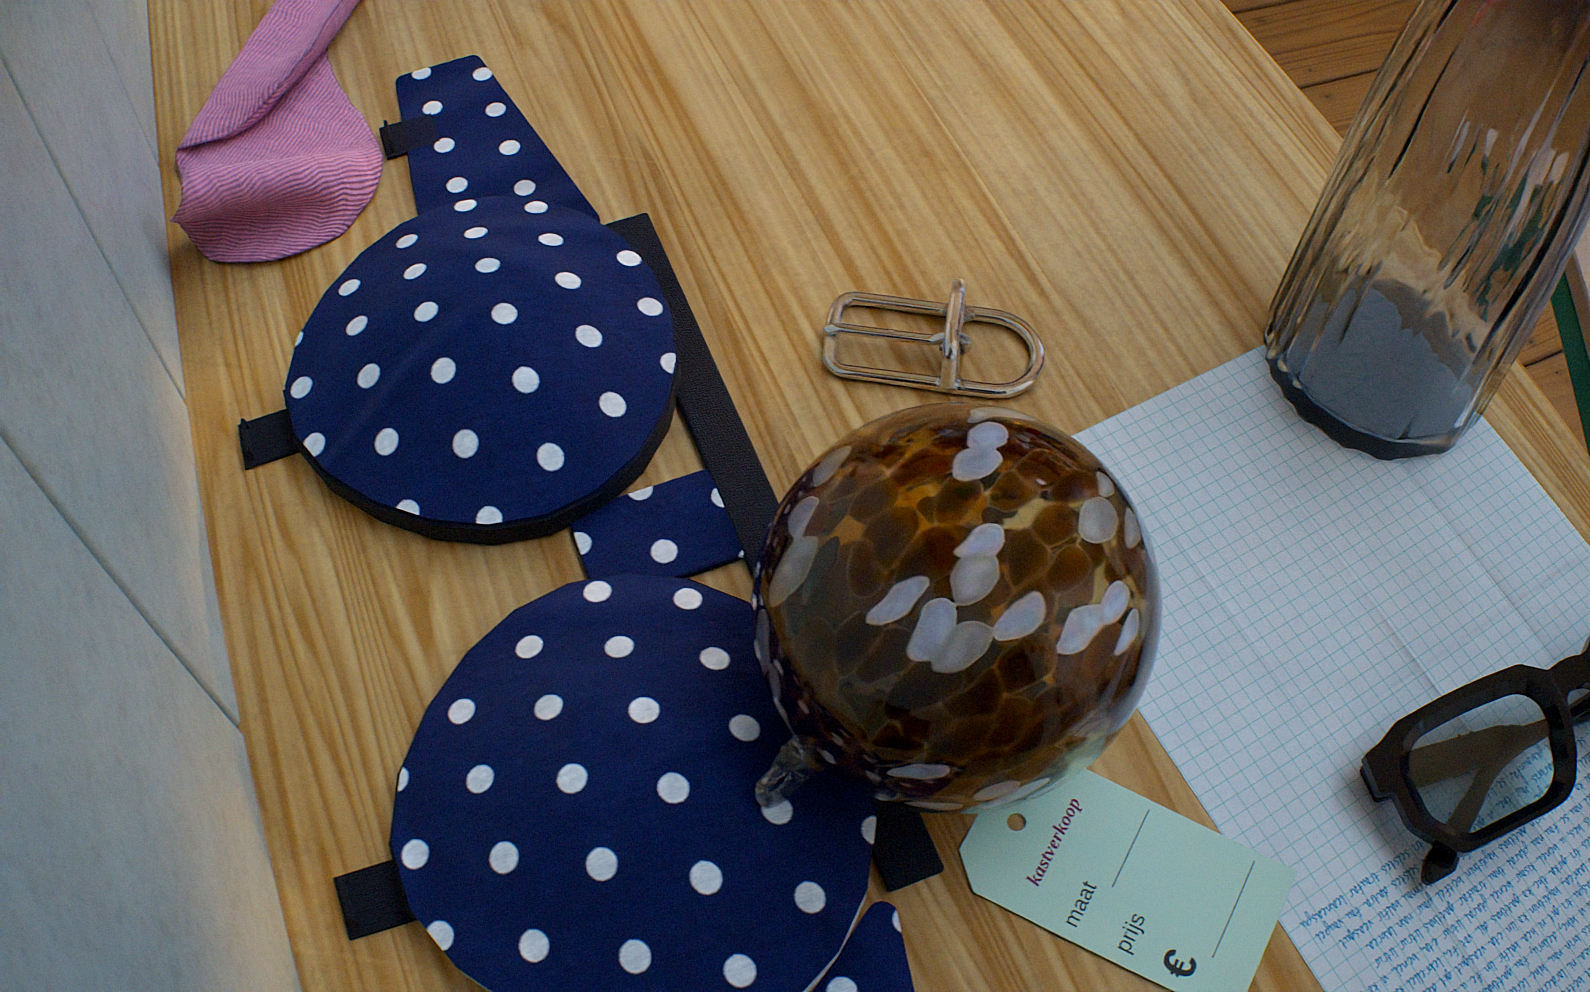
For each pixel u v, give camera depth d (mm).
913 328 443
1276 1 1729
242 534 401
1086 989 326
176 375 423
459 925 323
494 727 346
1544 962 322
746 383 431
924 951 333
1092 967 329
